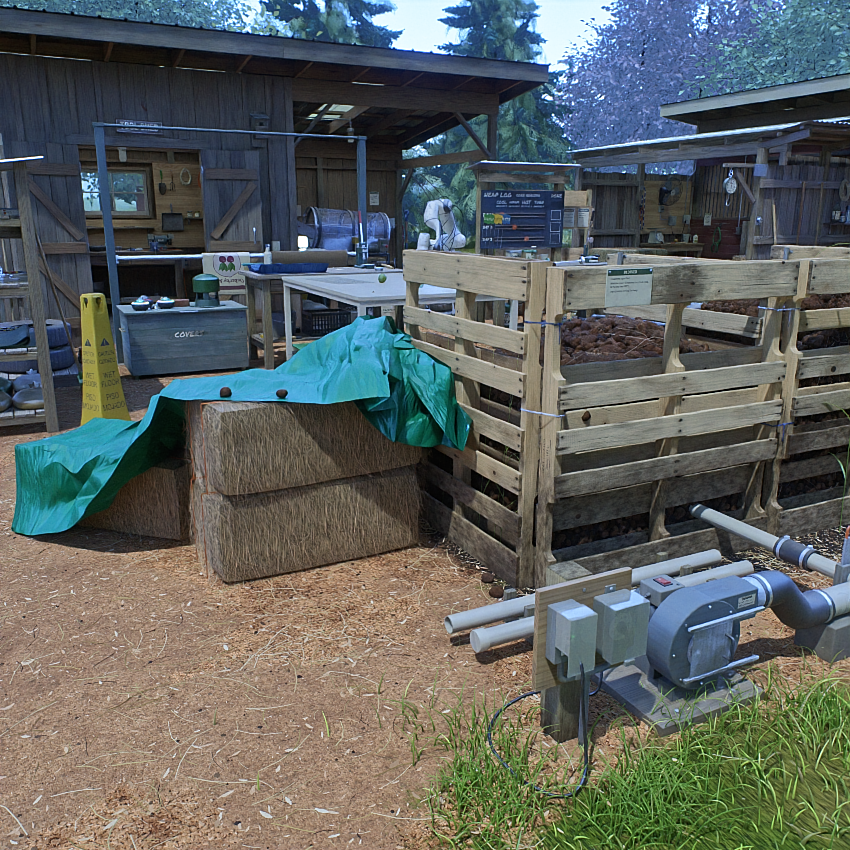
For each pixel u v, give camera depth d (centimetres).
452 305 1053.1
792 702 229.2
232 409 286.5
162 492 336.0
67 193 796.0
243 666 249.9
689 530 334.2
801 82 1123.6
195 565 321.1
